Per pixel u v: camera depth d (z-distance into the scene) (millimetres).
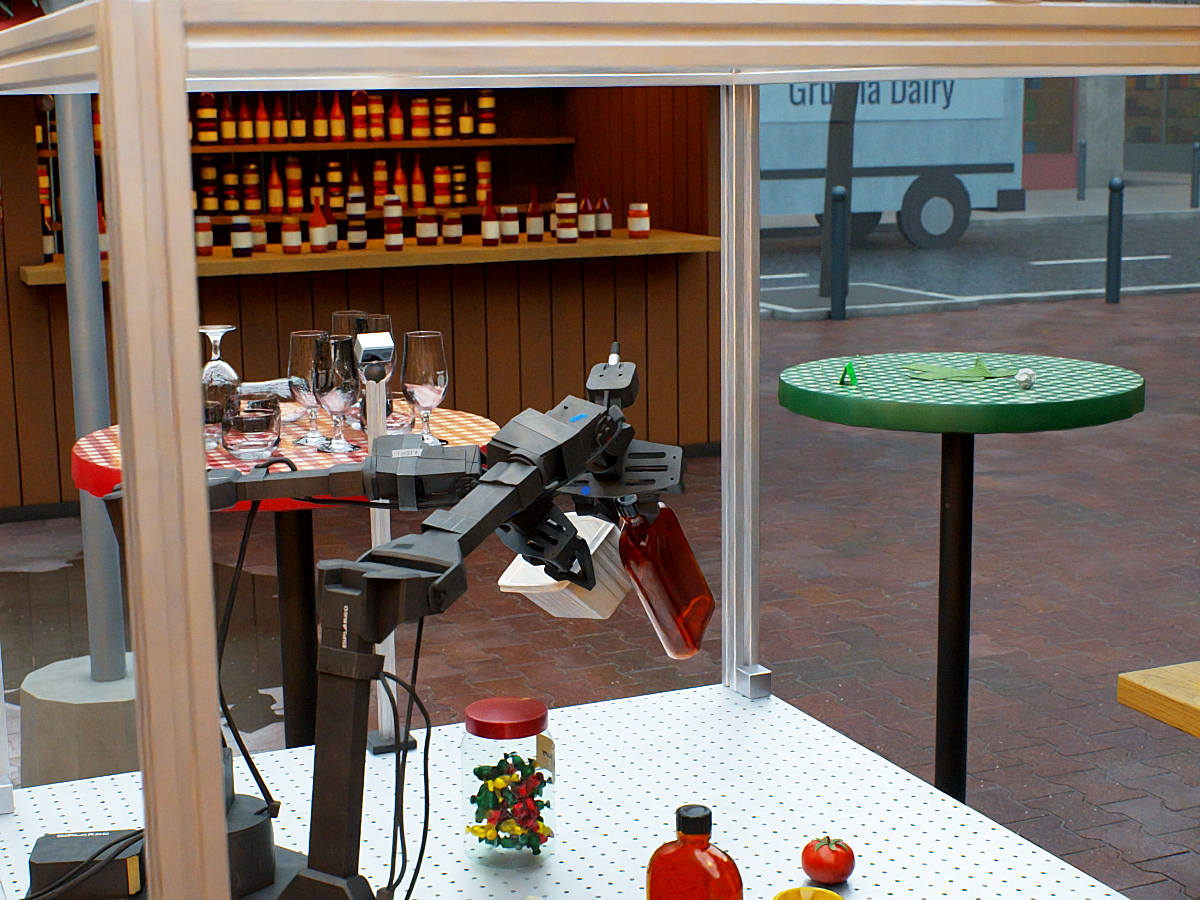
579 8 1076
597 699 5105
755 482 2626
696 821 1639
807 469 8216
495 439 1770
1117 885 3851
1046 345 12158
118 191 989
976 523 7134
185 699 1058
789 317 13657
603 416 1814
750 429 2610
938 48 1175
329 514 7456
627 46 1091
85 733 4172
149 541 1026
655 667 5384
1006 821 4201
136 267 999
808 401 3555
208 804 1064
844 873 1992
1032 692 5107
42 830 2188
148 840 1080
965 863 2057
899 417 3405
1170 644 5529
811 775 2333
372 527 2413
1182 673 2116
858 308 13833
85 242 4140
